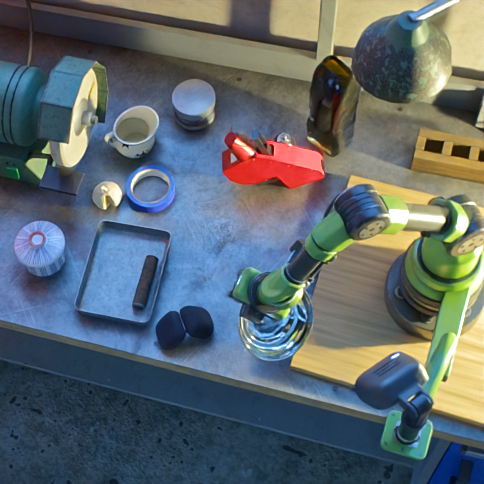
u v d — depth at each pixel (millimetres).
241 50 2128
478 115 2019
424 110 2089
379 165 2043
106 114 2170
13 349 2712
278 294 1578
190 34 2141
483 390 1796
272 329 1827
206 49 2161
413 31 1451
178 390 2611
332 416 2537
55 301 1983
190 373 1918
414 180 2019
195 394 2601
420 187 2010
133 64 2222
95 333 1944
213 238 2009
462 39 1984
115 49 2245
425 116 2083
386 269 1920
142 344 1923
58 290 1993
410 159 2041
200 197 2054
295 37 2130
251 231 2006
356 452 2503
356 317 1883
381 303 1890
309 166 1975
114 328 1944
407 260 1776
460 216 1570
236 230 2011
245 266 1974
